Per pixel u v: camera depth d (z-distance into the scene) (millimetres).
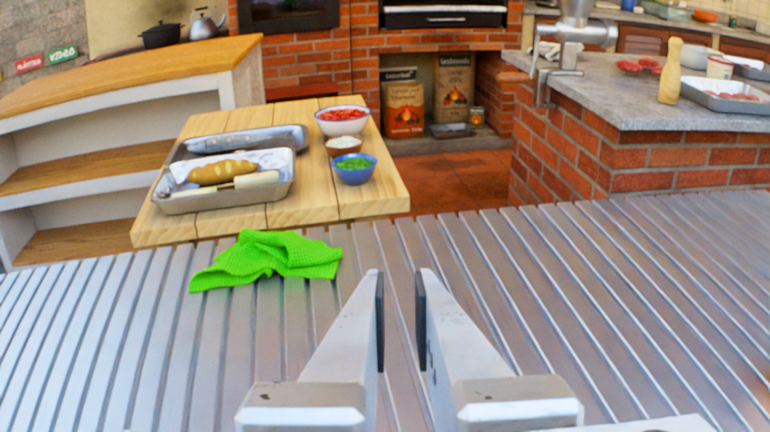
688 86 1254
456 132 3279
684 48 1678
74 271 763
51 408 515
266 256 796
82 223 1991
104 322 659
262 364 615
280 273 765
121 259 796
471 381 80
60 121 1728
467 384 79
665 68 1175
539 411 73
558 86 1338
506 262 817
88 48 2761
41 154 1773
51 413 508
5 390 527
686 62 1693
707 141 1261
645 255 859
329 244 870
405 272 787
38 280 735
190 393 582
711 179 1332
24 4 2388
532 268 805
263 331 665
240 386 582
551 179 1557
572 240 879
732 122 1164
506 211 957
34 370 562
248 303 712
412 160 3213
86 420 510
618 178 1247
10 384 533
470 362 99
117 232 1928
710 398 583
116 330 647
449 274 786
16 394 521
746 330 690
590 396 589
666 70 1172
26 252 1789
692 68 1682
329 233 900
